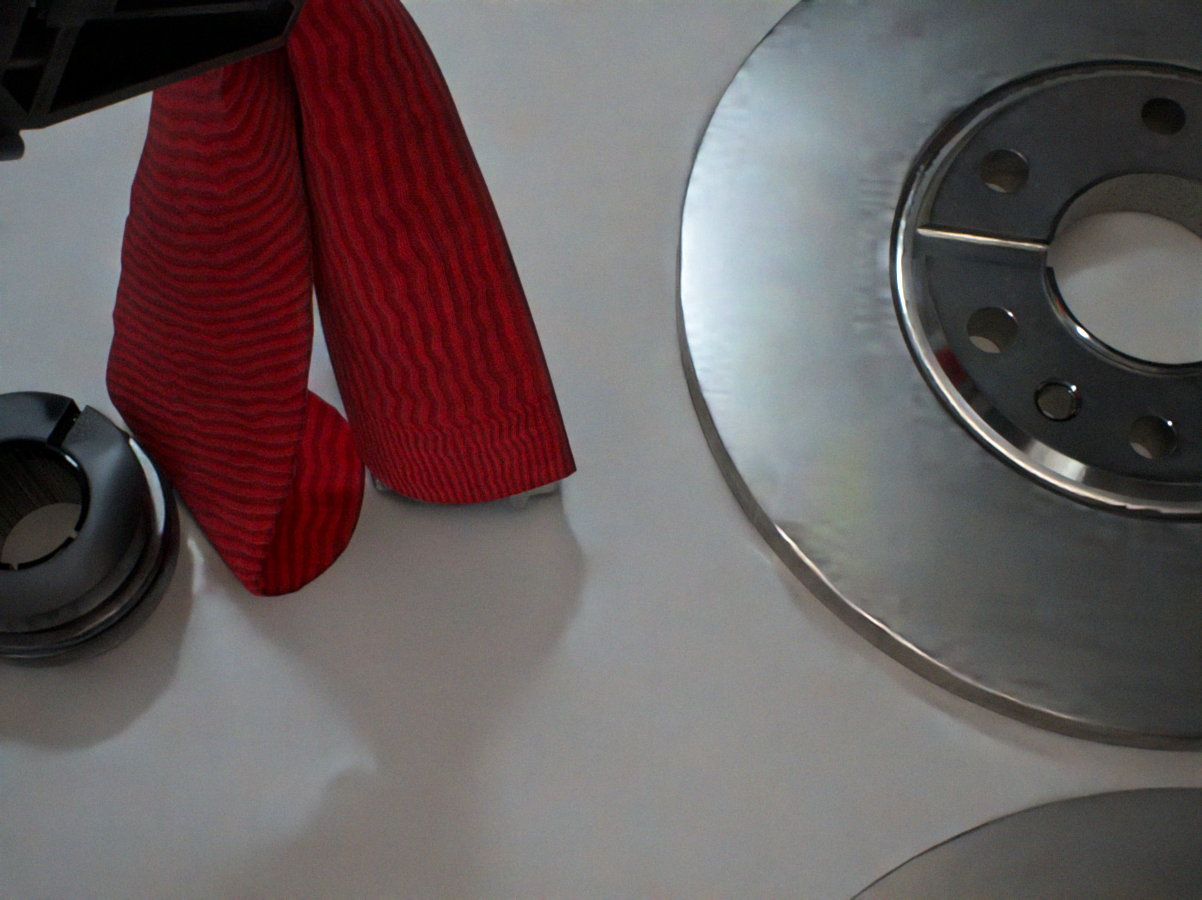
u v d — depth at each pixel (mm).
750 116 551
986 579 499
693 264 532
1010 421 512
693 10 584
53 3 234
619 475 524
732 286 530
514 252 549
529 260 549
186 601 505
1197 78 564
